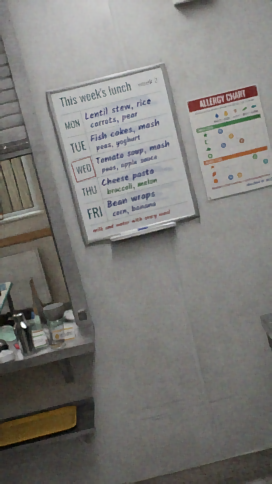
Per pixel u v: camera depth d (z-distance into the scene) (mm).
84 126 3620
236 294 3785
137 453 3882
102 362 3804
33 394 3812
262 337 3823
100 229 3695
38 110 3612
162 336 3799
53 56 3579
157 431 3869
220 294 3781
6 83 3556
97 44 3580
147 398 3842
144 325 3786
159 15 3574
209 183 3692
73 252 3694
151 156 3655
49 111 3615
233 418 3878
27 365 3456
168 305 3777
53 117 3603
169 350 3811
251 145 3675
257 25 3601
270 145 3680
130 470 3893
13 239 7828
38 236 7836
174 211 3698
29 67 3581
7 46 3521
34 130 3582
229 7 3583
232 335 3815
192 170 3686
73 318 3898
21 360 3452
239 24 3597
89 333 3586
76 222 3697
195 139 3659
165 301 3774
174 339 3804
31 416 3788
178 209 3698
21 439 3542
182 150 3653
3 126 3584
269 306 3802
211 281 3770
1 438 3652
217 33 3598
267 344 3830
